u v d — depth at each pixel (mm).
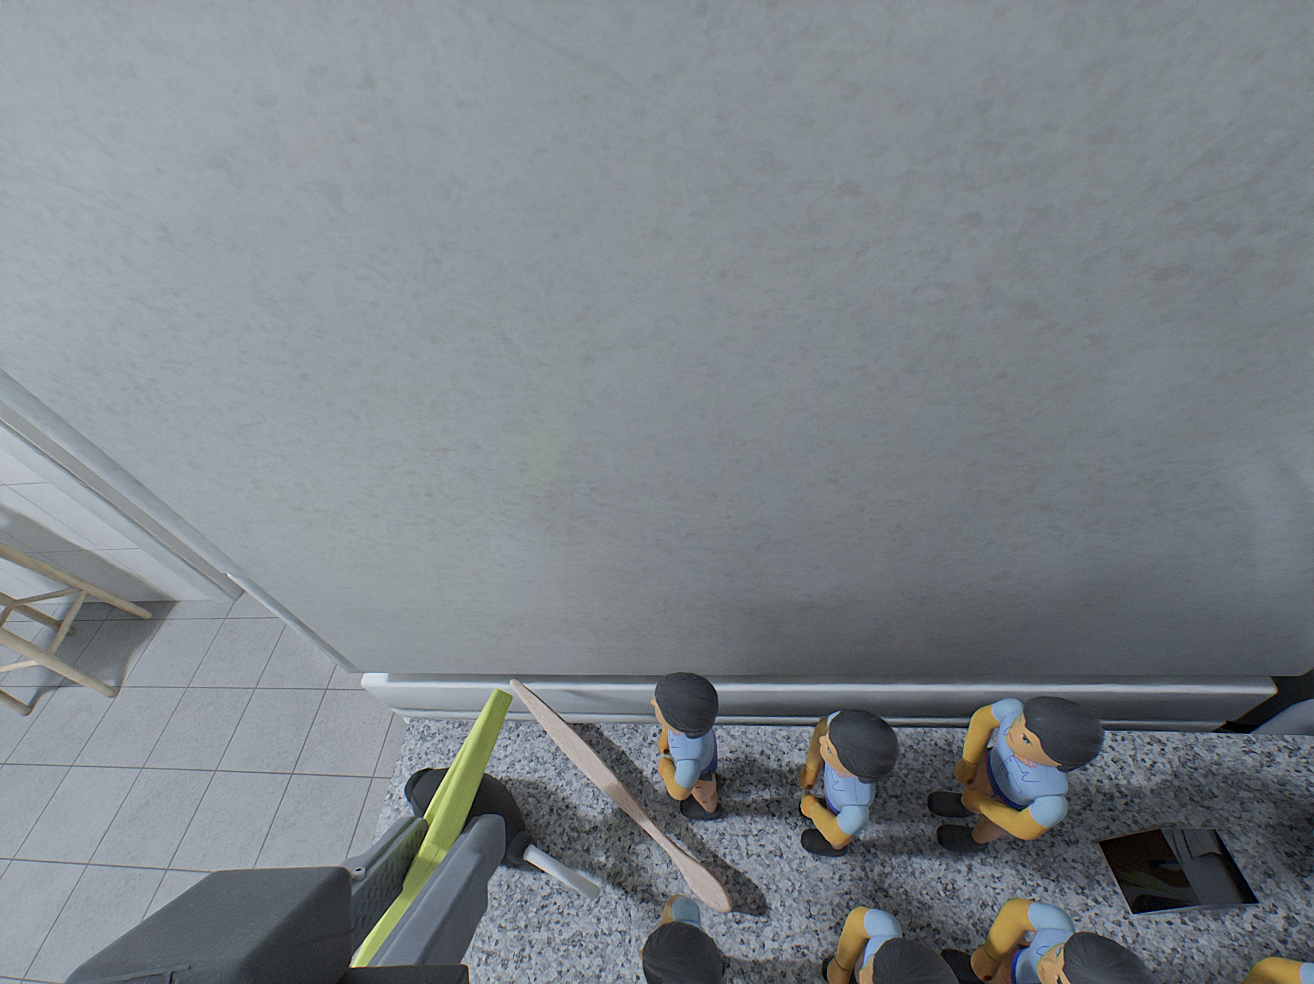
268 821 1341
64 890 1326
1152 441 219
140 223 185
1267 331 183
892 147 153
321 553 322
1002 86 141
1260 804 319
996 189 158
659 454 244
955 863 325
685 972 195
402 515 290
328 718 1470
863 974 198
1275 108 141
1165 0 128
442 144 161
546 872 356
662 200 167
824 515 265
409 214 176
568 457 250
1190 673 347
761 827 352
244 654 1629
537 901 348
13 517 1510
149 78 154
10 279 205
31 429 1273
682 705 251
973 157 153
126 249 192
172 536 1562
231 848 1318
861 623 333
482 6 137
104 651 1719
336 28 143
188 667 1635
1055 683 379
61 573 1562
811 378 210
